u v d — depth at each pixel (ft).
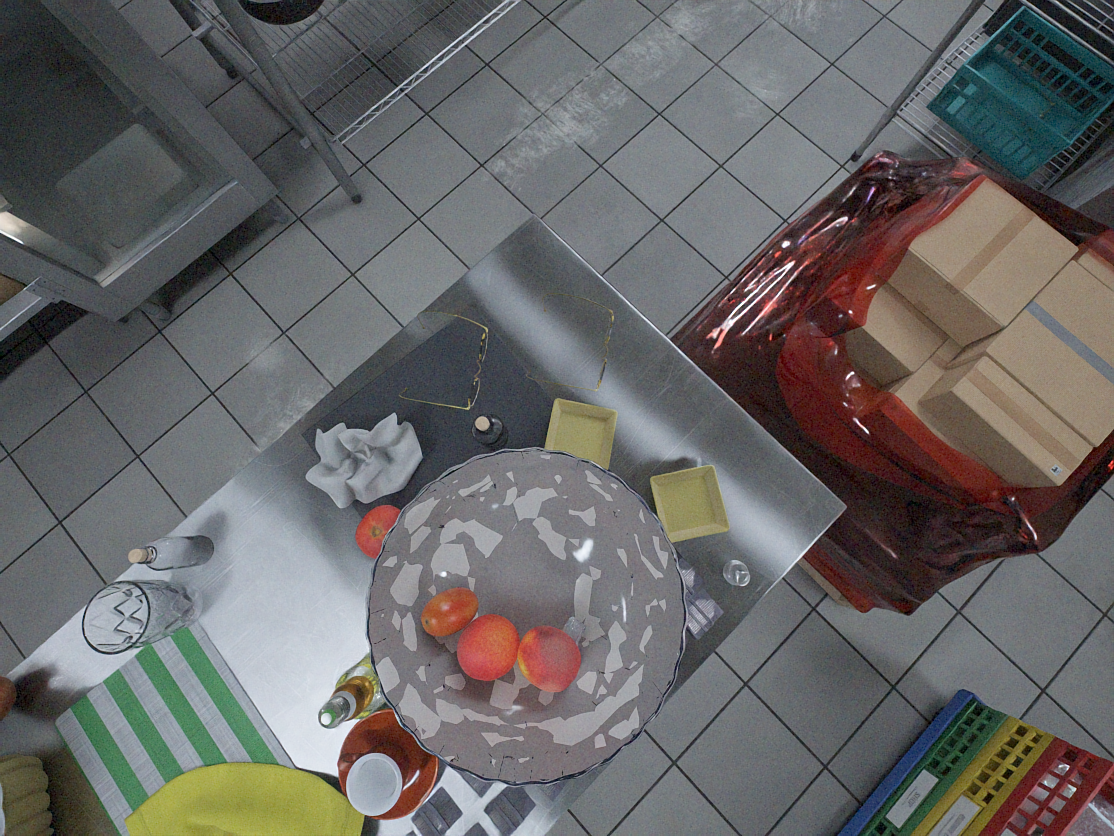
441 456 2.187
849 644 4.783
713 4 6.174
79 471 5.216
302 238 5.672
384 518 1.960
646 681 1.739
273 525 2.154
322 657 2.051
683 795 4.562
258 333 5.469
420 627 1.889
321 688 2.029
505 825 1.903
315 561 2.123
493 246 5.614
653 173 5.751
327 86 6.045
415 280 5.553
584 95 5.960
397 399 2.238
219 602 2.098
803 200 5.656
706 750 4.629
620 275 5.523
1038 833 3.373
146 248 4.554
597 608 1.994
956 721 4.193
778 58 6.011
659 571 1.829
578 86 5.985
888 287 3.712
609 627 1.955
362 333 5.448
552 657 1.750
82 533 5.097
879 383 3.963
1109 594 4.823
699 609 2.041
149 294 5.018
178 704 2.022
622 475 2.169
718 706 4.696
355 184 5.789
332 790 1.915
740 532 2.116
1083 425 3.134
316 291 5.548
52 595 4.986
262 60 3.940
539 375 2.259
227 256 5.646
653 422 2.210
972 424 3.285
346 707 1.712
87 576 5.015
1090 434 3.123
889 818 3.981
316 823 1.870
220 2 3.493
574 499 2.003
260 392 5.342
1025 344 3.237
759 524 2.121
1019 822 3.398
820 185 5.689
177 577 2.120
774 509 2.131
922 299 3.569
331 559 2.123
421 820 1.911
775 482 2.152
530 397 2.230
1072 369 3.201
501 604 2.022
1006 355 3.226
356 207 5.734
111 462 5.227
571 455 1.751
